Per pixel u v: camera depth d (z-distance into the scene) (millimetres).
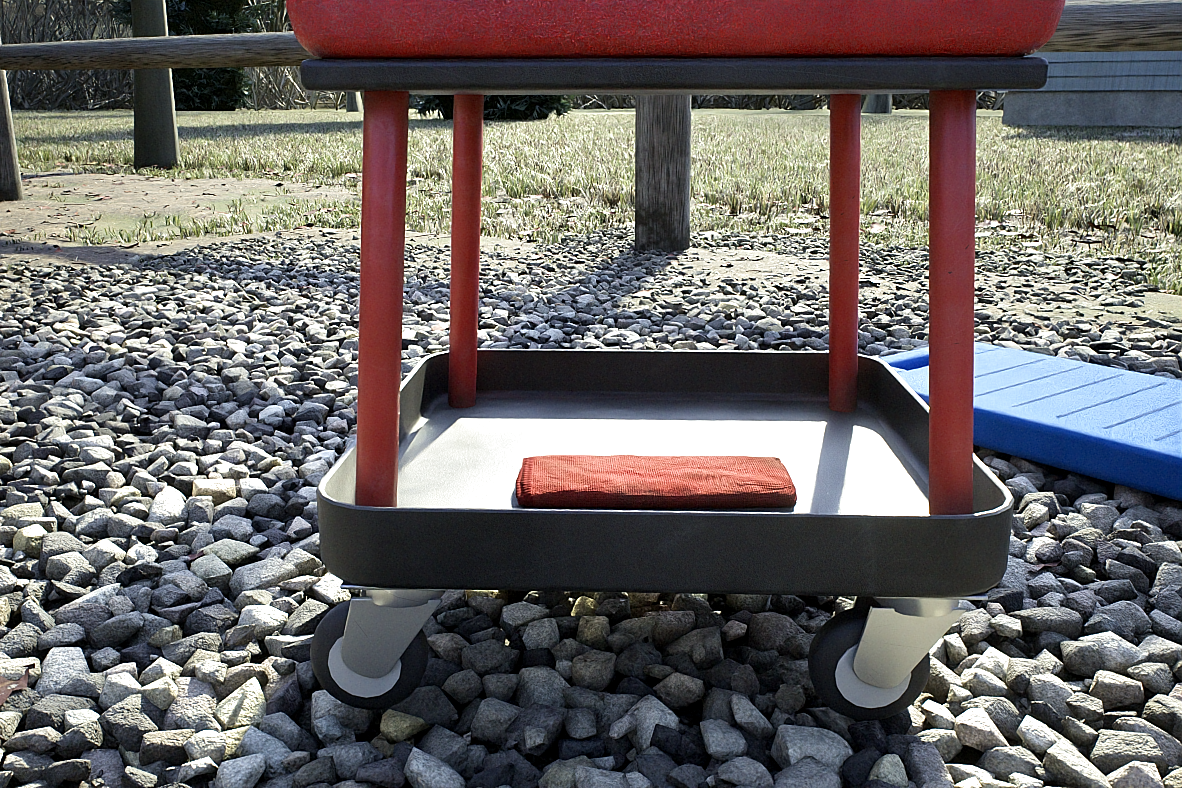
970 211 516
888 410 809
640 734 598
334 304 1821
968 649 711
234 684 646
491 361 879
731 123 14390
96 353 1471
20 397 1257
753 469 677
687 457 699
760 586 536
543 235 3089
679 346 1524
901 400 770
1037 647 705
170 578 781
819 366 869
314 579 773
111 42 3388
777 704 627
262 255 2410
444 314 1760
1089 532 852
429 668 656
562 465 690
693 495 639
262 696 626
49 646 690
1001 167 5118
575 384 881
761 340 1551
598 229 2860
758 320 1710
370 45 487
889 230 2942
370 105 518
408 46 486
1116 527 880
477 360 879
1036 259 2331
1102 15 1918
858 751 604
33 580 790
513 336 1592
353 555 543
